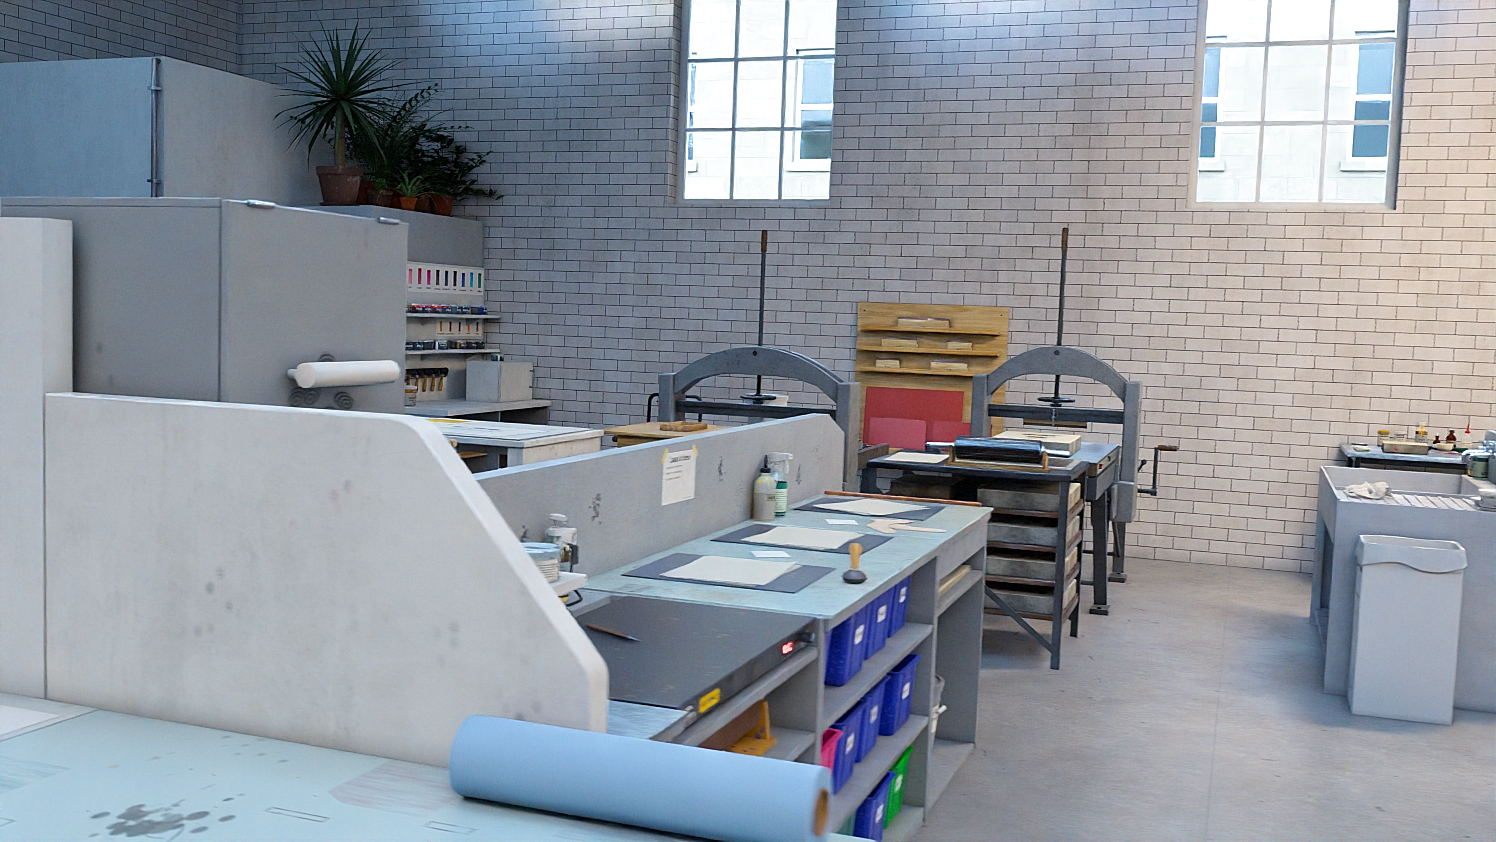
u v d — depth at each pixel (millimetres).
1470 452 6840
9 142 9466
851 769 3665
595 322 10825
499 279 11093
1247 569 9219
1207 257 9249
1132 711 5677
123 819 1742
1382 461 8326
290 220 2298
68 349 2252
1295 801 4646
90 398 2178
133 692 2184
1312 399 9079
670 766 1739
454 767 1827
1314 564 7537
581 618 2981
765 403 8681
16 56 9714
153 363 2229
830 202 10117
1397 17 8914
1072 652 6675
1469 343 8743
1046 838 4229
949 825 4310
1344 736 5426
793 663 2940
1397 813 4562
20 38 9736
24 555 2243
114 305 2249
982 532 4975
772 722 3143
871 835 3853
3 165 9496
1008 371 8191
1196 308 9293
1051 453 6341
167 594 2149
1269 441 9185
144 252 2222
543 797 1789
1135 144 9363
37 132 9375
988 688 5957
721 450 4259
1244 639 7095
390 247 2568
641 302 10681
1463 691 5882
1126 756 5073
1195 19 9184
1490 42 8600
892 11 9876
